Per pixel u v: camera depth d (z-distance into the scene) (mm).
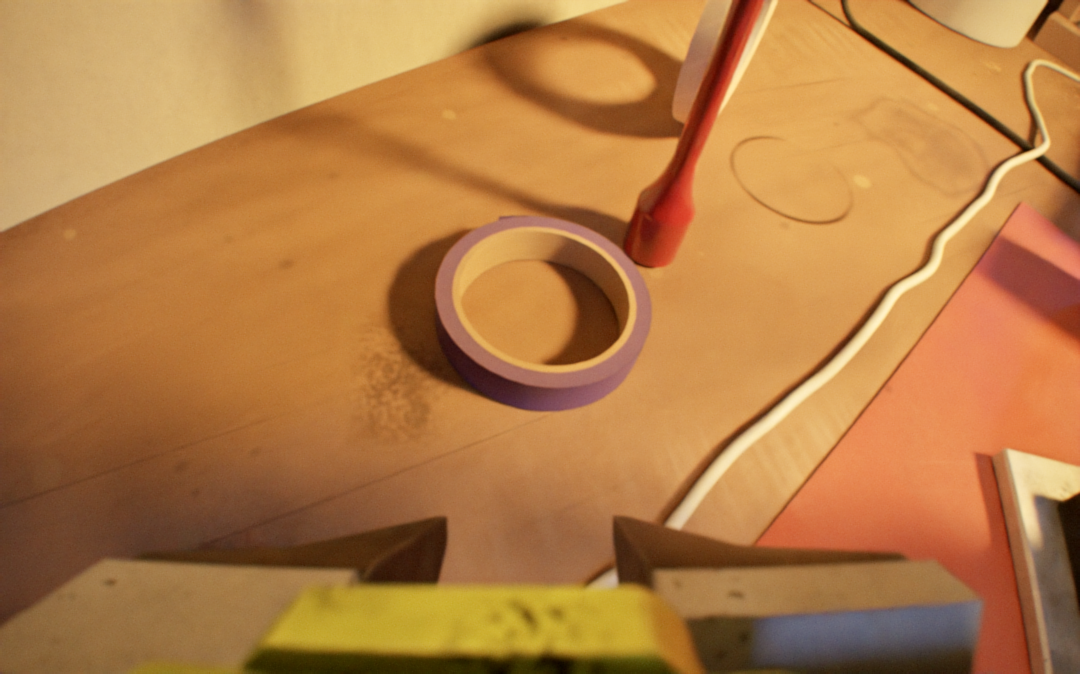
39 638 60
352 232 300
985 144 455
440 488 232
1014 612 232
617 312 291
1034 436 288
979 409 292
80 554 197
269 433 234
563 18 472
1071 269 376
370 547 98
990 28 568
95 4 246
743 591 72
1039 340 330
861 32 526
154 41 277
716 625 67
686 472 251
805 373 291
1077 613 223
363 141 341
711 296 311
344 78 372
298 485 224
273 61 330
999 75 544
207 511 213
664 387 274
